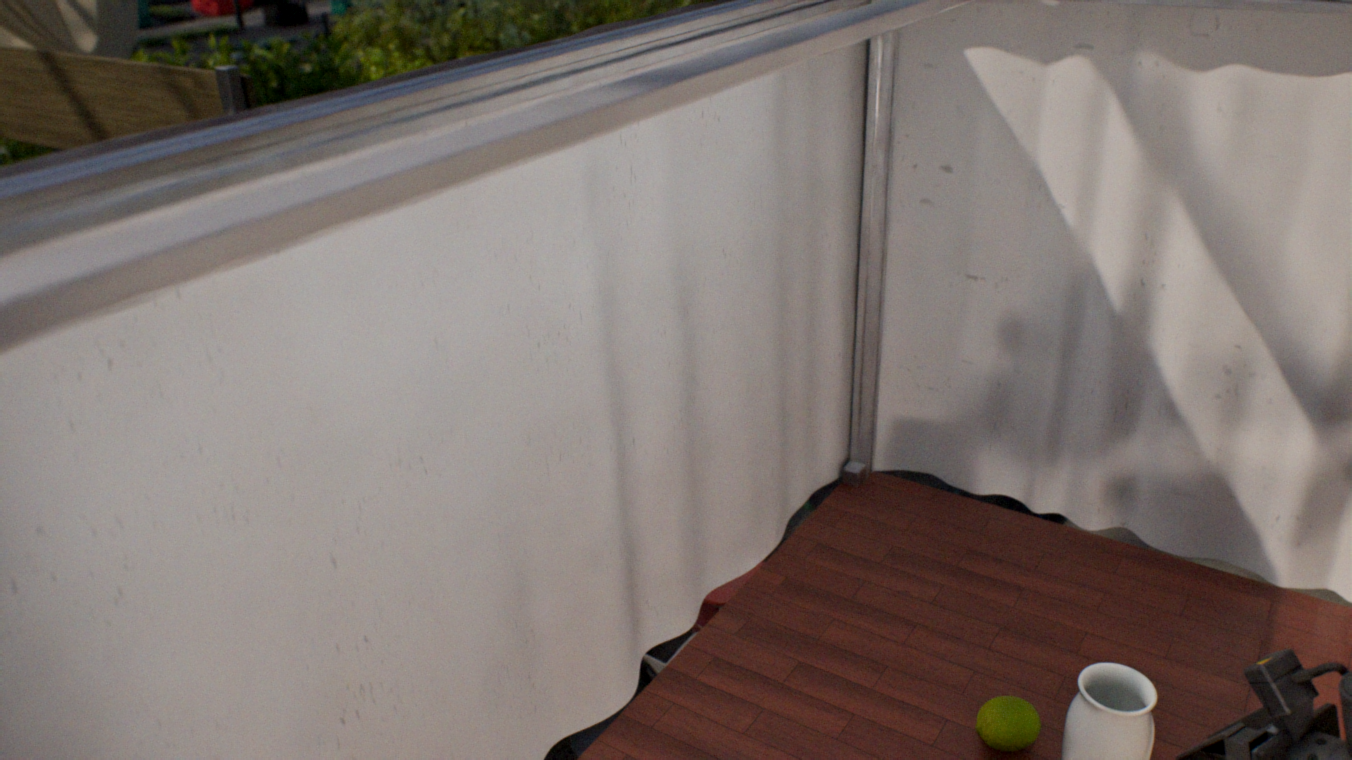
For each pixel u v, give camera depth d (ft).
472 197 2.893
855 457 5.452
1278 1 3.718
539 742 3.790
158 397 2.241
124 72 7.846
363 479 2.748
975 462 5.255
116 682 2.256
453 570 3.110
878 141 4.728
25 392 1.977
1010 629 4.410
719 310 4.120
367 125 2.336
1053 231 4.624
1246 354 4.383
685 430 4.081
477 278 2.980
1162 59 4.117
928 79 4.679
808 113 4.387
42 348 1.996
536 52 2.798
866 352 5.203
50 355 2.013
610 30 3.223
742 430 4.453
